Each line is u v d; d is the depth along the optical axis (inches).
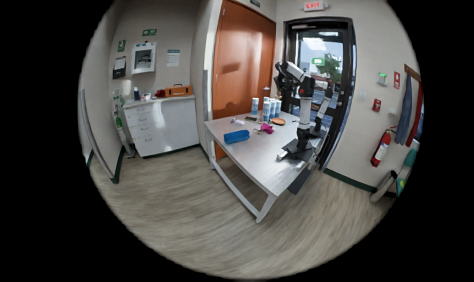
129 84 34.73
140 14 21.72
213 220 22.01
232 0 33.29
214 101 44.92
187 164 46.88
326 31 38.93
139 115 33.48
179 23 44.53
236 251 10.35
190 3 41.85
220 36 38.12
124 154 31.33
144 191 20.56
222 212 26.25
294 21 46.59
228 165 52.18
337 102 43.27
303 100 23.19
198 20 45.40
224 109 50.34
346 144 36.78
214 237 14.91
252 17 44.36
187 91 51.19
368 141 27.32
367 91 27.26
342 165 37.43
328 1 26.84
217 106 47.35
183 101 49.14
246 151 26.27
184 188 32.51
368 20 14.87
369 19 14.00
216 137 30.98
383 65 17.62
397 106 13.59
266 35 54.44
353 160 32.81
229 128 37.55
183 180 36.47
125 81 32.03
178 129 50.28
